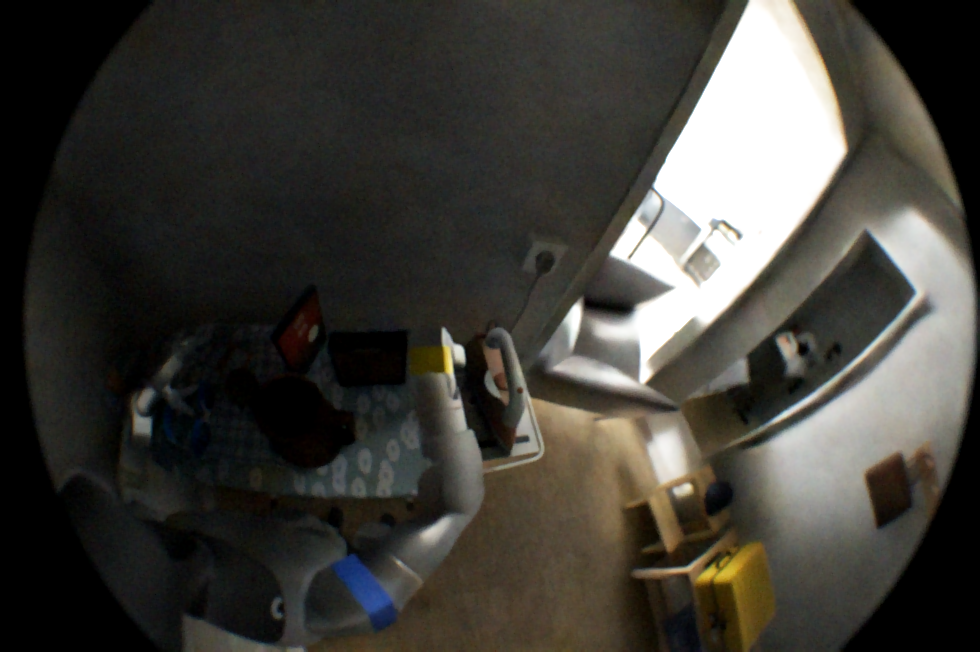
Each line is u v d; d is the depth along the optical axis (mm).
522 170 464
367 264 549
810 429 690
